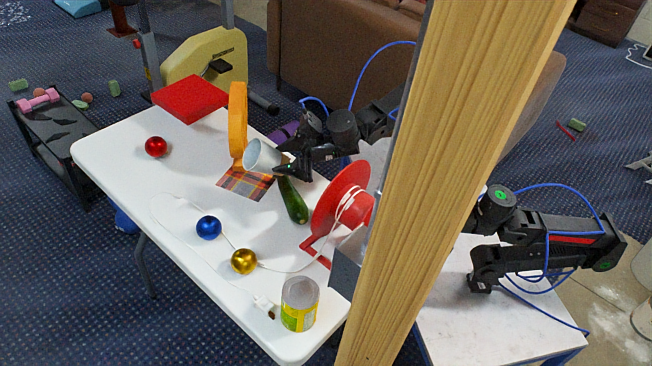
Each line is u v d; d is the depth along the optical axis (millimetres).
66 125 1929
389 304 627
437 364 972
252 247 1045
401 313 618
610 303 1917
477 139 392
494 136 387
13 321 1591
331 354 1633
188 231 1058
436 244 498
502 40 333
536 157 2581
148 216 1077
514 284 1069
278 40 2476
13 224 1887
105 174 1159
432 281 623
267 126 2529
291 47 2423
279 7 2346
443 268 1156
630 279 2021
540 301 1114
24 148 2213
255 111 2616
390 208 520
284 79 2613
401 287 586
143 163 1201
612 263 994
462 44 357
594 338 1788
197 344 1607
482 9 331
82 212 1971
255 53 3081
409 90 452
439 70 383
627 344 1779
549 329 1060
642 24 3842
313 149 995
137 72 2779
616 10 3593
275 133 2327
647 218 2314
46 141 1843
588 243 966
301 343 892
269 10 2383
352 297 699
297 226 1103
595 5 3677
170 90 1283
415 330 1053
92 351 1548
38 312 1626
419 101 414
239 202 1138
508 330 1047
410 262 546
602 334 1805
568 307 1882
